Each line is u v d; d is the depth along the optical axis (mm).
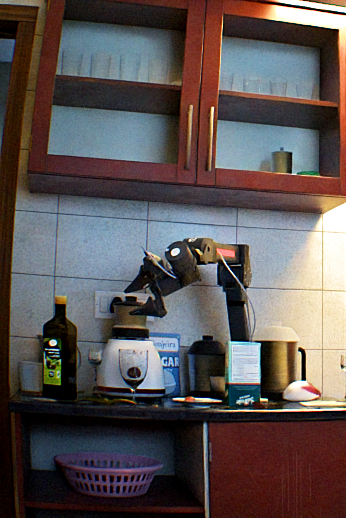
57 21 2142
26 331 2224
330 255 2640
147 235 2429
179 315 2415
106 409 1753
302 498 1894
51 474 2078
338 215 2680
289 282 2569
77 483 1891
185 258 1860
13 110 2339
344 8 2479
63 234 2330
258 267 2542
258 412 1889
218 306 2467
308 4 2433
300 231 2619
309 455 1926
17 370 2188
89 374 2271
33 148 2050
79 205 2366
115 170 2127
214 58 2300
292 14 2423
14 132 2327
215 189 2263
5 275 2232
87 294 2321
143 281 1953
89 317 2308
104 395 2113
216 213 2527
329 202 2454
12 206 2282
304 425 1939
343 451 1961
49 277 2286
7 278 2233
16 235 2272
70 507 1699
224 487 1830
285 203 2471
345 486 1942
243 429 1880
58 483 1948
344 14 2487
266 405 2060
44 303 2264
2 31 2460
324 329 2580
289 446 1913
